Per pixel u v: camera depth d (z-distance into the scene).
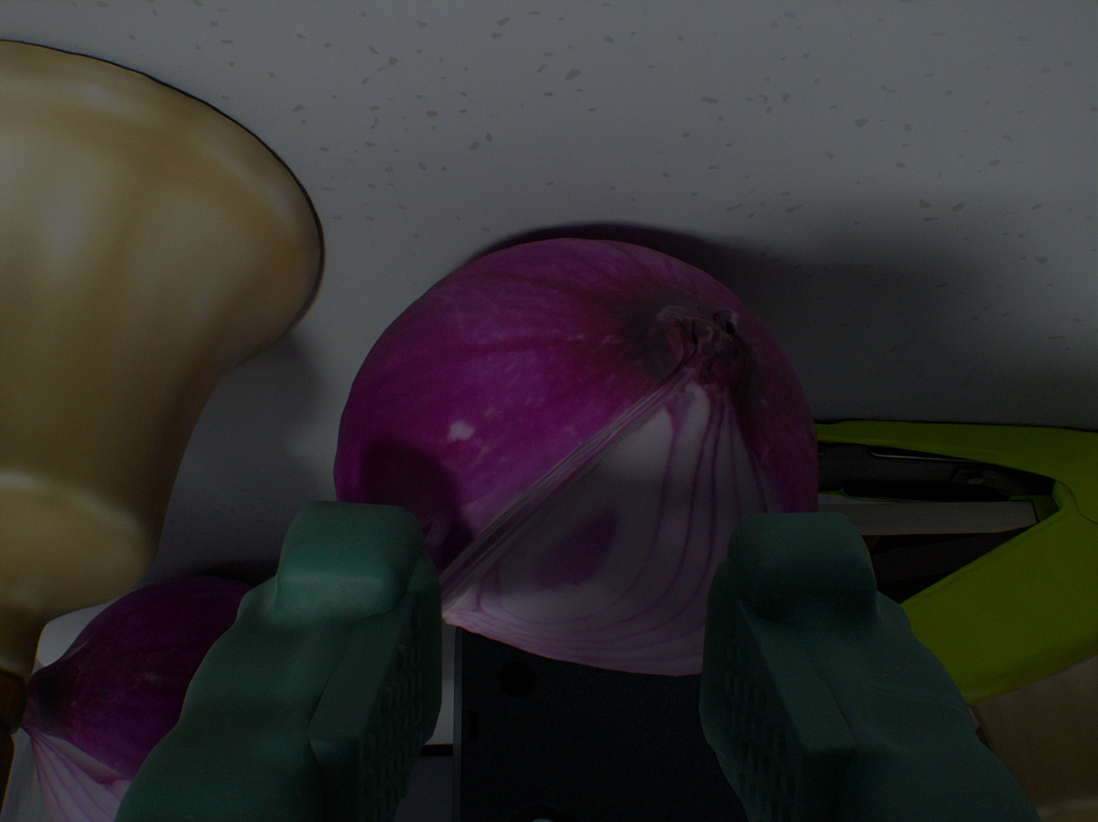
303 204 0.219
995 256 0.236
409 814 0.443
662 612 0.224
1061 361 0.265
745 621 0.170
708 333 0.191
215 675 0.159
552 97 0.203
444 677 0.406
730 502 0.204
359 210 0.224
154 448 0.202
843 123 0.208
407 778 0.172
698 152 0.213
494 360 0.194
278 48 0.194
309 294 0.240
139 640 0.309
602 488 0.213
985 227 0.230
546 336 0.195
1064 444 0.283
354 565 0.168
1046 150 0.214
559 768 0.330
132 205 0.199
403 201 0.222
